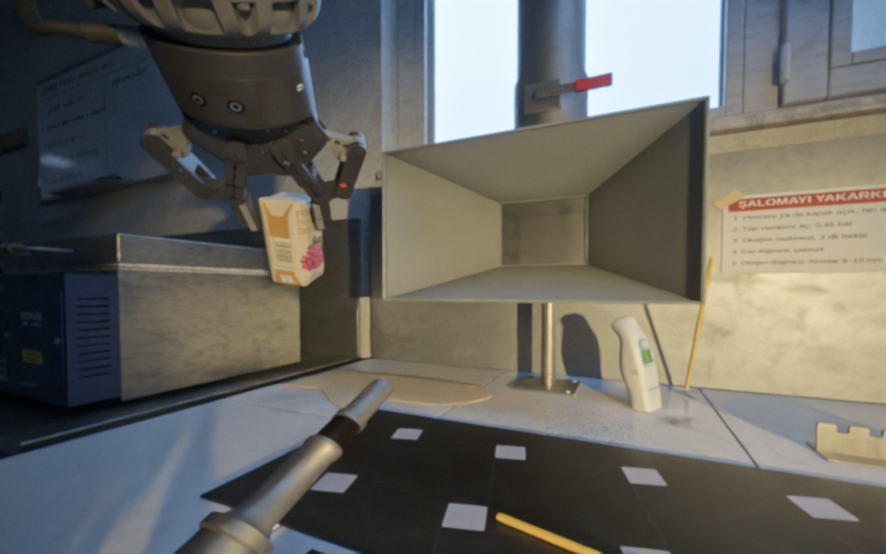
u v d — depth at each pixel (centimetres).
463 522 24.2
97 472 31.2
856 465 32.6
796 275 53.1
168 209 112.6
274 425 42.0
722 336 56.8
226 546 10.6
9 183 154.2
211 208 104.8
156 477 30.4
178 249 53.8
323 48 87.5
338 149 26.6
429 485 28.8
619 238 44.9
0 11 153.0
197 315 56.3
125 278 48.2
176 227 111.3
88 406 46.8
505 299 41.9
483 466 31.9
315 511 25.4
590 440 37.9
